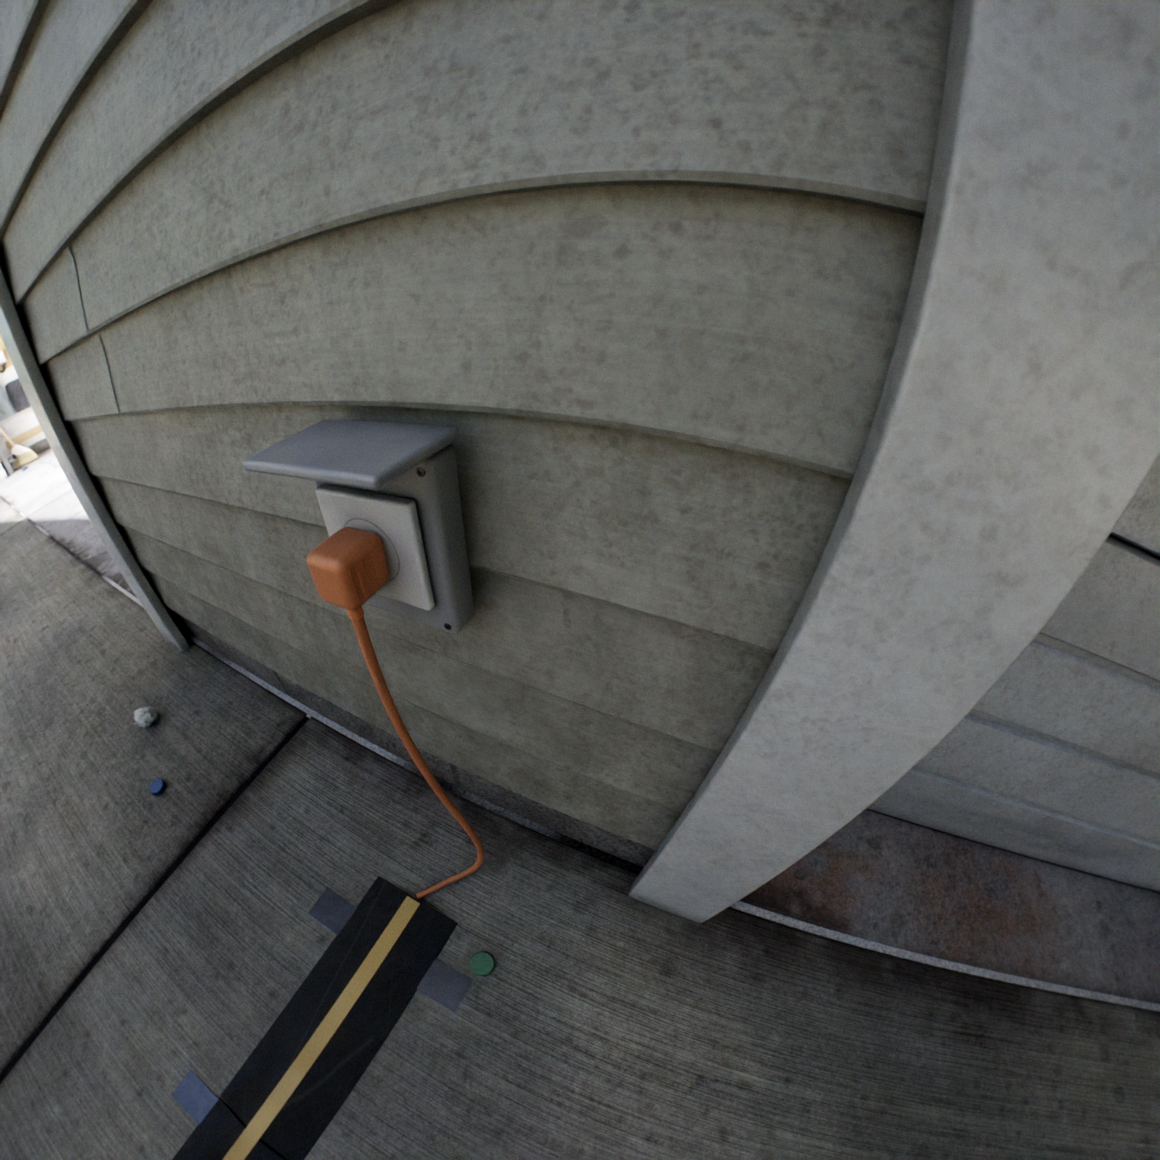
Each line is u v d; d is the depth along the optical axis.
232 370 0.311
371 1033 0.420
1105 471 0.079
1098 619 0.244
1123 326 0.054
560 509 0.262
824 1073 0.326
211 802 0.670
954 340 0.093
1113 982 0.245
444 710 0.488
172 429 0.427
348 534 0.275
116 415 0.458
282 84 0.147
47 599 1.206
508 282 0.189
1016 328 0.078
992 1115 0.210
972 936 0.388
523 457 0.255
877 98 0.071
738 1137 0.295
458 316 0.211
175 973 0.455
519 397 0.221
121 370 0.400
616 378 0.193
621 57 0.099
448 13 0.105
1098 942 0.295
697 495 0.218
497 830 0.632
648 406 0.193
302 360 0.273
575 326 0.188
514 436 0.249
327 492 0.279
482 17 0.103
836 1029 0.361
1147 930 0.263
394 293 0.218
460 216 0.177
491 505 0.284
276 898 0.554
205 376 0.331
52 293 0.376
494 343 0.211
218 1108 0.329
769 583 0.221
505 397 0.225
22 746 0.743
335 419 0.305
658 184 0.133
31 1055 0.316
